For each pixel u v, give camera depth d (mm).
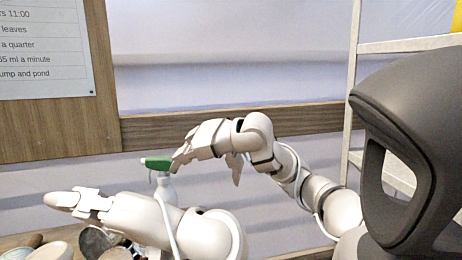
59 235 714
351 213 331
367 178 235
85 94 741
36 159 751
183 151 445
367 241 269
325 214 368
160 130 828
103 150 788
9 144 727
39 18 679
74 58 716
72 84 728
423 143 140
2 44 674
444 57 155
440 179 142
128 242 676
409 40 629
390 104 153
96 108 758
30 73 700
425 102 142
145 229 224
